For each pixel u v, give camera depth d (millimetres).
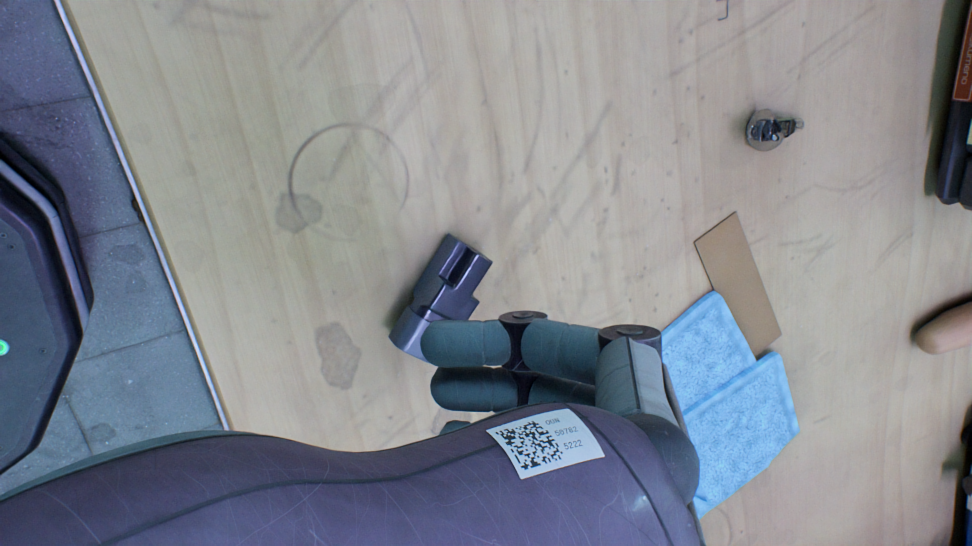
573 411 107
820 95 436
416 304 361
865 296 513
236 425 360
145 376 1222
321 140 329
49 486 76
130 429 1243
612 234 411
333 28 315
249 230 330
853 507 593
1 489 1197
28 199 919
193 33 296
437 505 87
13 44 1006
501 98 357
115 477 76
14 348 894
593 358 170
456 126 352
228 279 334
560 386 191
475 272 353
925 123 477
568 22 357
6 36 1001
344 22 316
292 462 83
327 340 364
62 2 279
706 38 391
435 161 354
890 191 487
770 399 499
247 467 79
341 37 318
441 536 85
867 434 568
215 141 312
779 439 513
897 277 519
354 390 380
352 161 338
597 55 369
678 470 111
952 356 574
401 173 349
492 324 191
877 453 581
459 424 200
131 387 1219
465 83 347
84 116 1063
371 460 91
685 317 449
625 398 127
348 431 387
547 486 94
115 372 1201
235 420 359
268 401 363
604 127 385
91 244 1122
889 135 469
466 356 189
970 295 556
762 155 434
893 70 451
